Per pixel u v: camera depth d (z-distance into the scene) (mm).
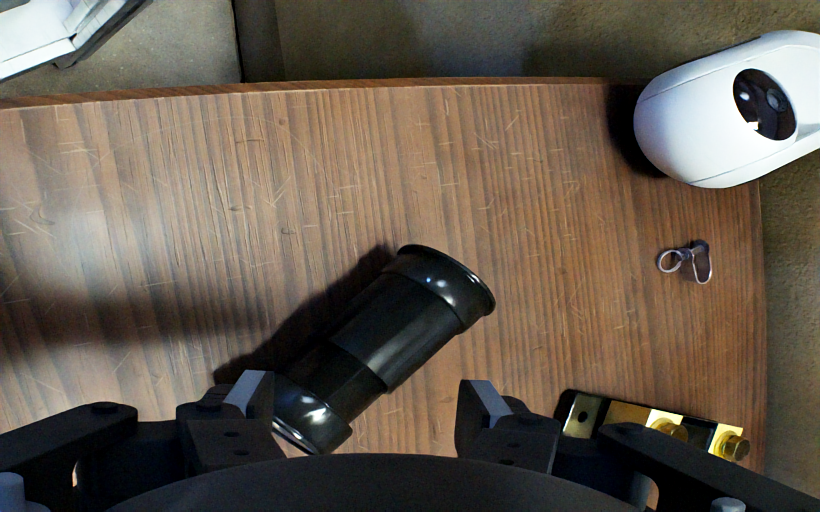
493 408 160
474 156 317
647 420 338
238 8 985
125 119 238
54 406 232
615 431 142
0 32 707
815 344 438
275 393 239
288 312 276
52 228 229
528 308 340
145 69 939
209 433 115
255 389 165
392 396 304
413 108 299
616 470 138
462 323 269
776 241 446
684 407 412
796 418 458
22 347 226
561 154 344
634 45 497
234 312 265
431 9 662
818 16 387
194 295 256
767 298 460
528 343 342
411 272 266
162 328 251
